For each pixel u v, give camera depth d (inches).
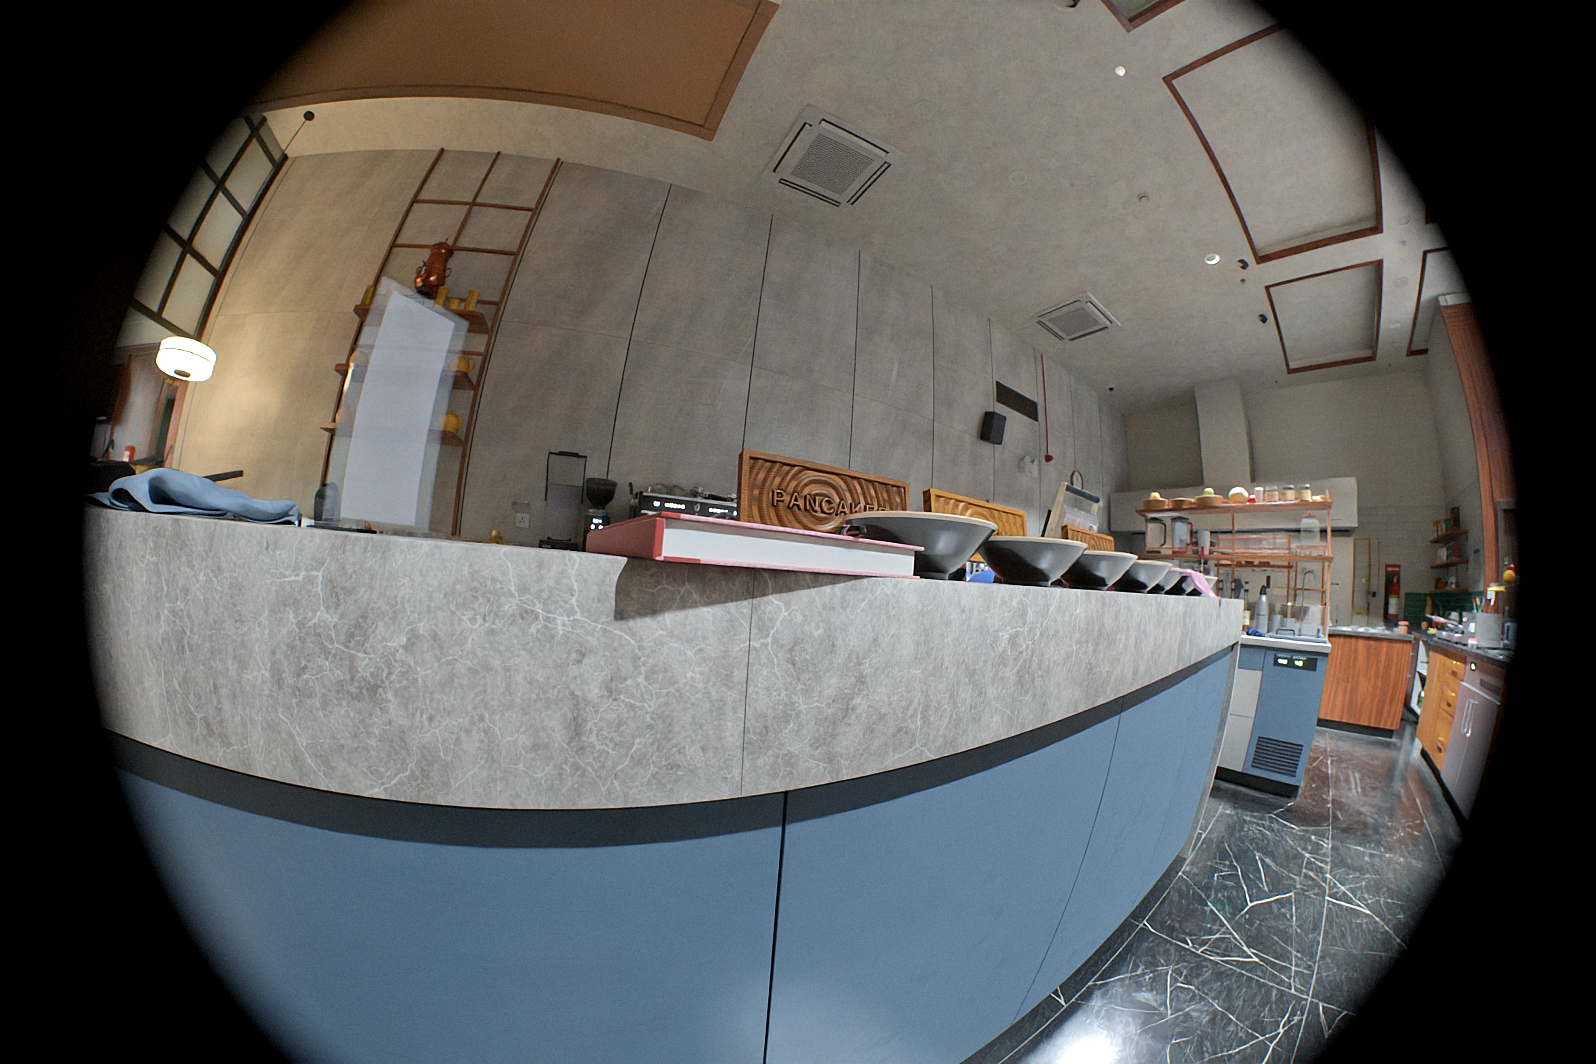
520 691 8.20
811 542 11.21
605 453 104.54
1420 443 72.29
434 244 70.52
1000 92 63.66
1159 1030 18.32
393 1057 5.10
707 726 10.18
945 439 157.65
